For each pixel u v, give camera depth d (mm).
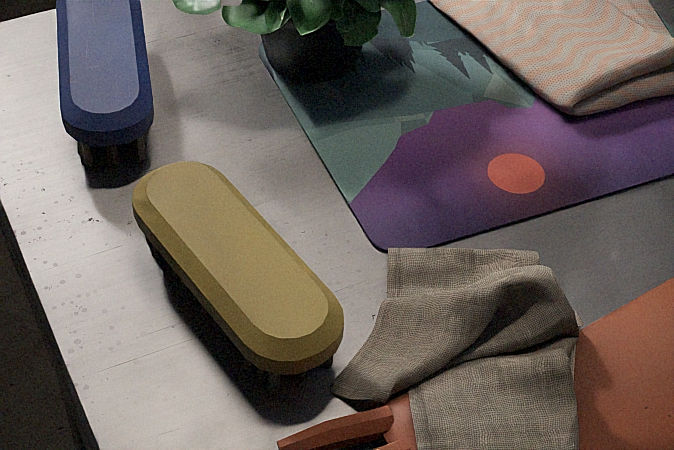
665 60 812
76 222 707
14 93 790
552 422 591
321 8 735
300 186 738
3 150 750
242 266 622
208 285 617
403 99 799
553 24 839
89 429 604
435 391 607
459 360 623
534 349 637
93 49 749
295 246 702
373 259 697
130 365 633
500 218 722
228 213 650
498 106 799
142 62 748
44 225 704
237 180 740
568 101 779
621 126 790
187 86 804
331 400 623
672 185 755
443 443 581
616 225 727
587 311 676
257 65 823
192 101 792
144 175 739
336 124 778
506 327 634
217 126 775
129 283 675
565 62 801
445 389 607
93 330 649
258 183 739
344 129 774
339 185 736
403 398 611
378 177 743
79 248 692
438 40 849
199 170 673
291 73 803
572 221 727
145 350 641
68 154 750
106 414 610
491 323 640
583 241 715
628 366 631
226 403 619
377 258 698
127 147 757
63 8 783
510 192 739
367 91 804
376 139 769
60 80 736
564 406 595
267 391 623
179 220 644
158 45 835
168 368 633
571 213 732
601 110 793
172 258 637
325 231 712
